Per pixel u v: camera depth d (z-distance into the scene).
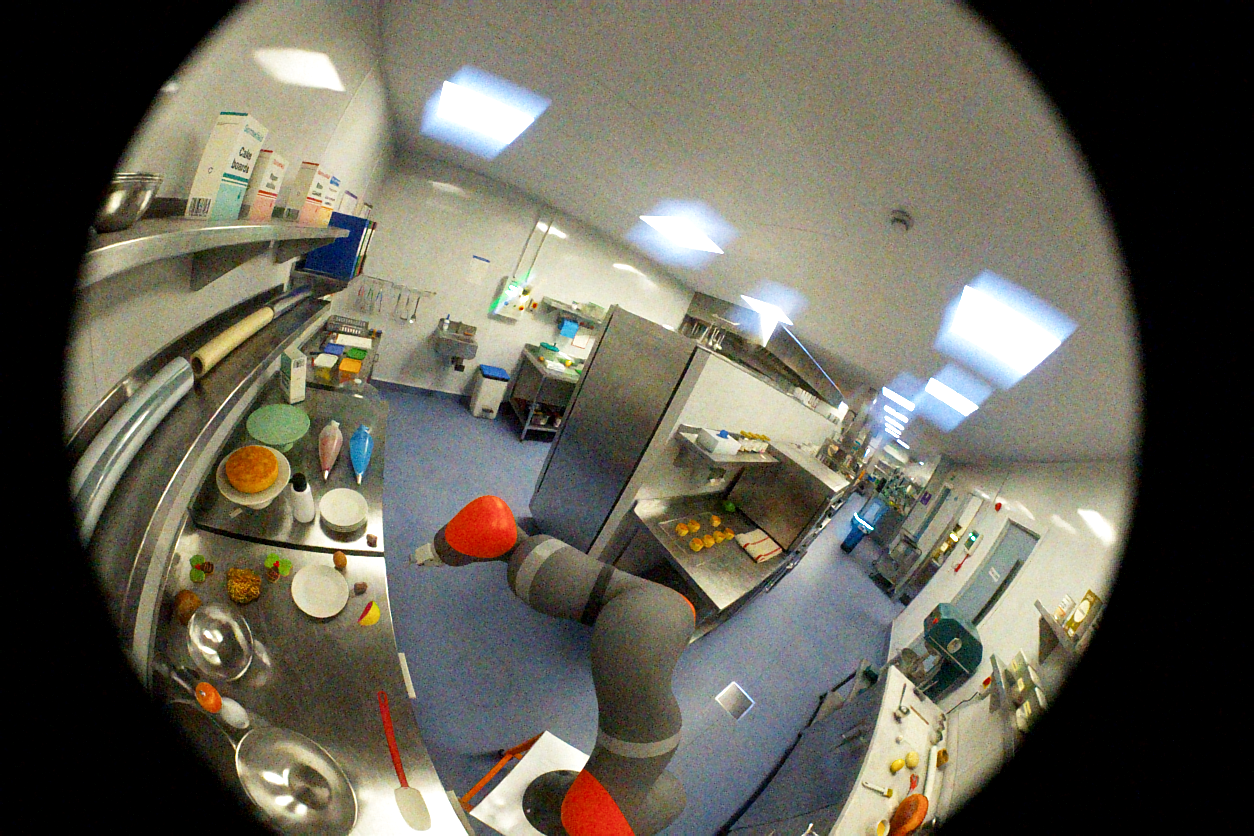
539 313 3.738
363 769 0.180
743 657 1.742
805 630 2.144
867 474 9.245
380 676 0.411
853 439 4.038
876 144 0.468
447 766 0.588
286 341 0.622
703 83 0.627
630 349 1.762
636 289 4.278
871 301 1.488
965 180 0.299
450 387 3.569
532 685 1.181
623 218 2.639
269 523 0.534
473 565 1.781
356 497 0.806
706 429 1.452
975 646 0.491
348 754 0.191
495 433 3.475
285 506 0.621
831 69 0.324
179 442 0.176
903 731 0.379
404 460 2.341
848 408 9.959
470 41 0.580
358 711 0.300
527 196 2.953
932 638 0.771
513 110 1.159
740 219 1.574
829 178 0.773
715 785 0.735
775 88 0.507
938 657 0.678
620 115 1.001
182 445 0.179
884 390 3.452
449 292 3.057
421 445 2.639
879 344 2.058
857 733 0.521
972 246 0.466
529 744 0.589
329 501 0.728
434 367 3.350
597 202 2.439
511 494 2.643
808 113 0.533
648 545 1.956
